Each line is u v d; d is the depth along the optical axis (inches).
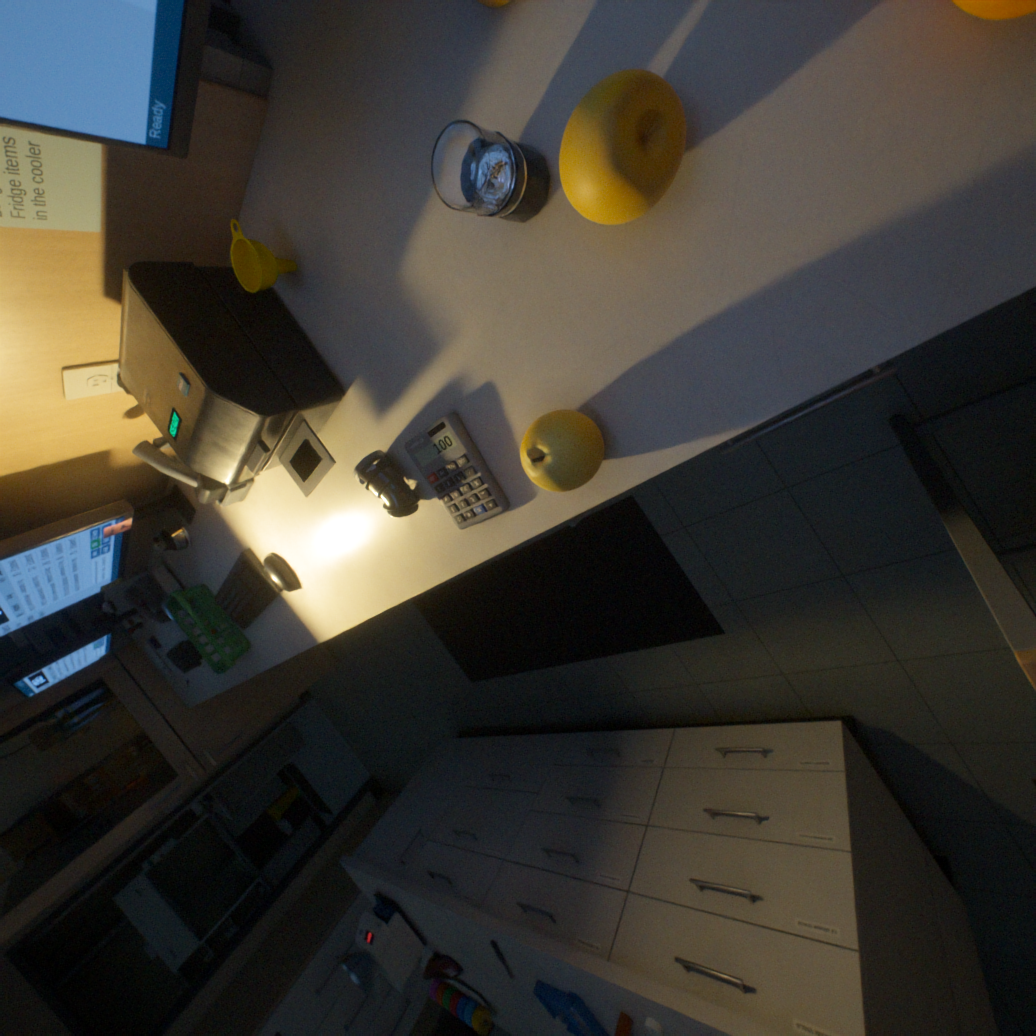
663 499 55.05
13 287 19.70
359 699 138.49
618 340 15.76
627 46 12.24
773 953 36.50
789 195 11.79
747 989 35.51
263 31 17.98
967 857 53.99
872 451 41.68
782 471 46.52
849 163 10.97
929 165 10.31
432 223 17.65
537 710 89.30
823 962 34.26
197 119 18.21
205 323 20.84
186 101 12.90
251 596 45.42
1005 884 52.90
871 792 47.91
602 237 14.62
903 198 10.74
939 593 43.72
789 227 12.07
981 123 9.68
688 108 12.12
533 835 63.64
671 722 70.81
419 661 106.92
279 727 155.51
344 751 170.04
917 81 9.89
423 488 24.92
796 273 12.40
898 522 43.00
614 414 17.03
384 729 138.13
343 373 24.34
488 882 61.01
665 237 13.68
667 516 55.75
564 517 20.47
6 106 10.73
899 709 50.68
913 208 10.73
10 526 35.97
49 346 23.43
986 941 57.55
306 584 38.89
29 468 31.08
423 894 64.99
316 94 17.93
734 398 14.58
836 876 38.48
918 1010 35.73
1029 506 37.53
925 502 41.20
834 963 33.85
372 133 17.37
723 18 11.05
